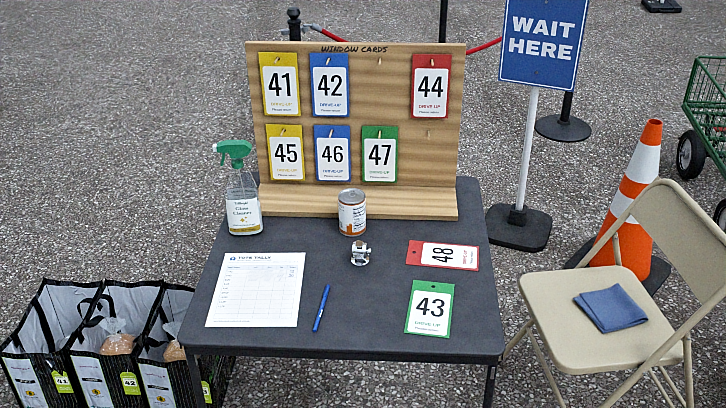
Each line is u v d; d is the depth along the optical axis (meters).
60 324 2.397
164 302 2.256
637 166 2.522
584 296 2.039
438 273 1.738
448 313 1.611
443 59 1.812
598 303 2.014
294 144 1.982
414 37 5.166
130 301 2.329
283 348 1.530
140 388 2.084
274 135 1.970
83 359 2.032
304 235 1.879
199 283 1.713
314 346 1.528
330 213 1.940
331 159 2.003
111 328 2.174
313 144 1.989
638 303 2.033
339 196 1.845
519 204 2.988
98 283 2.278
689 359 1.815
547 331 1.936
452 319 1.597
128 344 2.139
